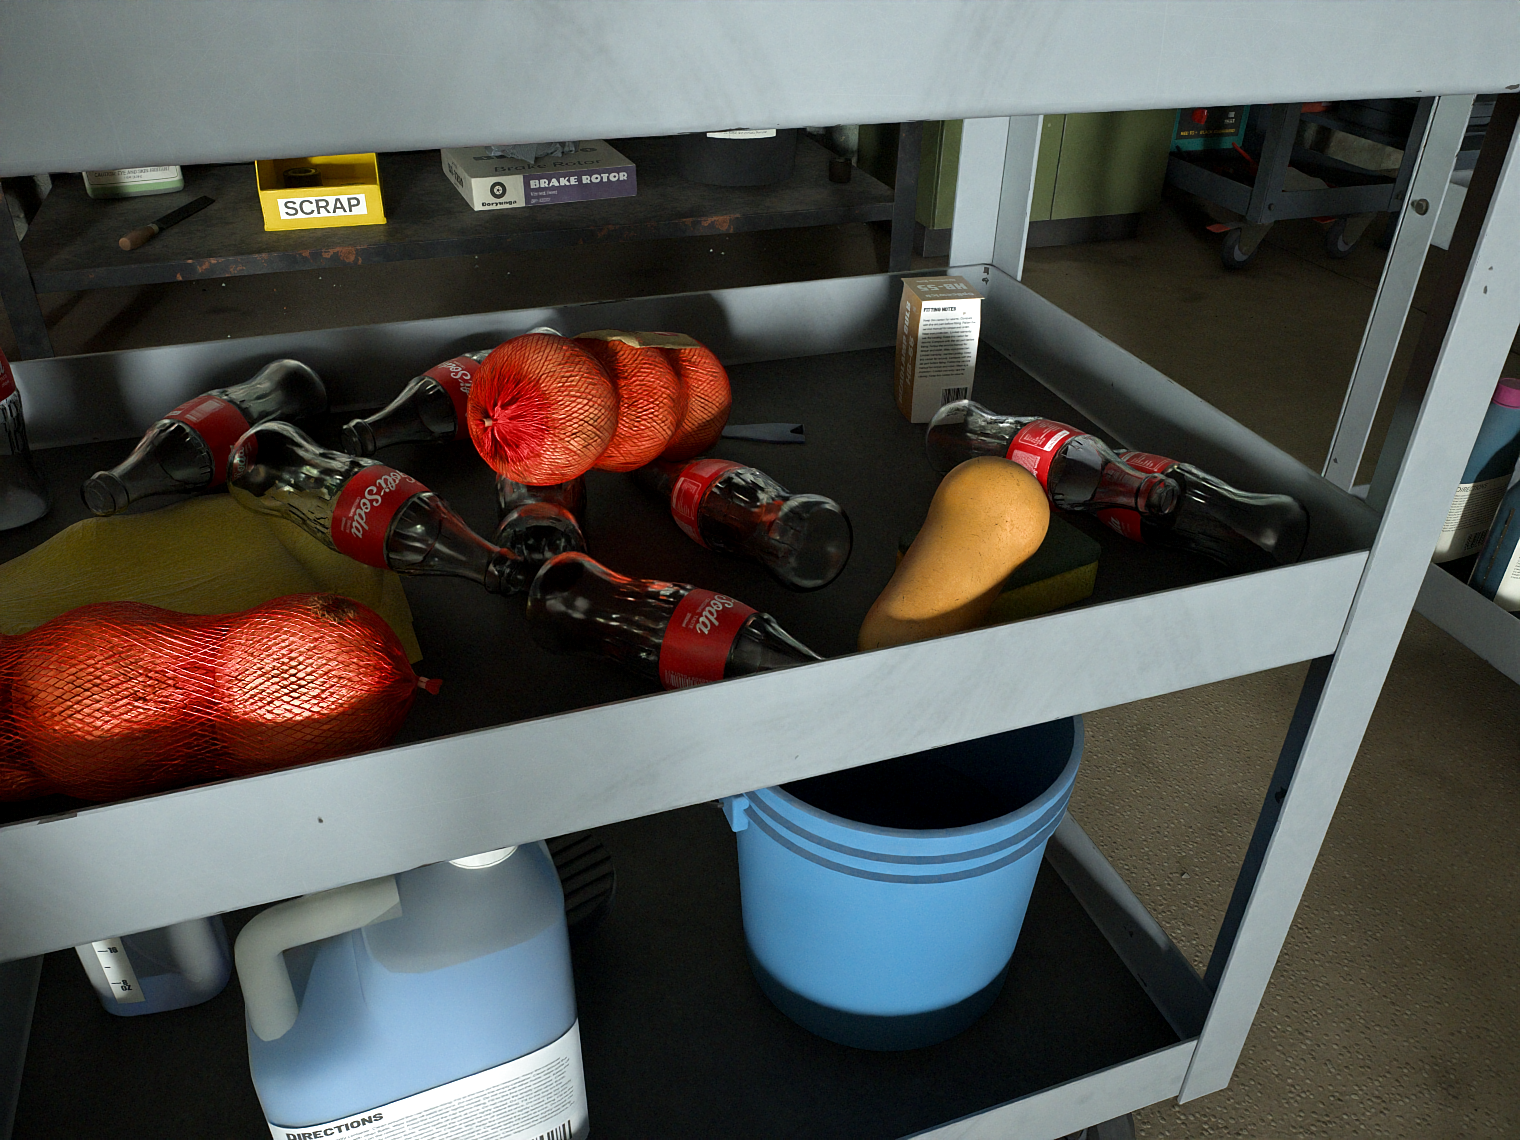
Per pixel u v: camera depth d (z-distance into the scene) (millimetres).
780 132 2445
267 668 458
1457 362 523
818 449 785
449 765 452
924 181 2711
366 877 468
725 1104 802
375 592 615
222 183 2413
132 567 629
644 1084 813
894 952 772
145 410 775
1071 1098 767
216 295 2482
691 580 648
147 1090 798
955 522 553
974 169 897
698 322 879
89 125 304
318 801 440
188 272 2013
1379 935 1110
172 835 425
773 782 518
